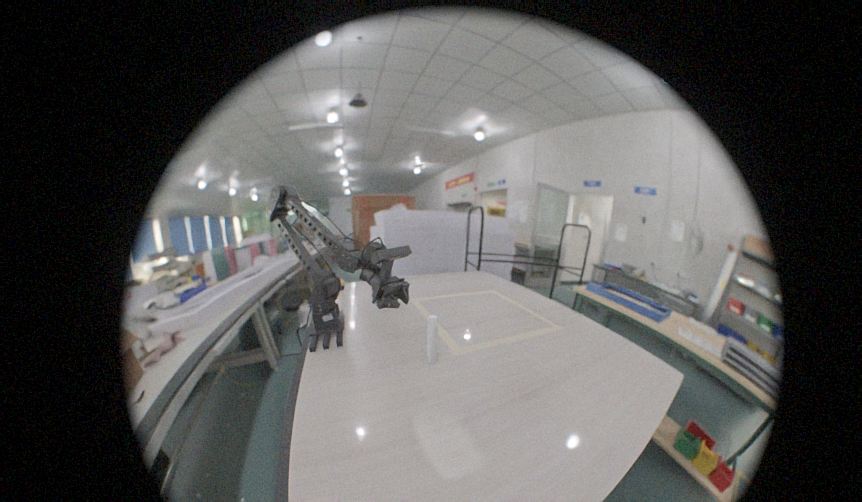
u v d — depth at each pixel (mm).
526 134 3597
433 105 2651
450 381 538
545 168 3619
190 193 2849
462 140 4425
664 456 866
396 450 357
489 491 294
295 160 4244
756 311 915
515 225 5037
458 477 317
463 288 1261
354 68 1324
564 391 508
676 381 515
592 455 337
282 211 547
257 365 1541
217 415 967
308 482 270
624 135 1872
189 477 513
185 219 4303
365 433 382
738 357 410
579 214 3741
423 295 1119
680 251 1864
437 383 529
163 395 308
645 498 679
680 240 1814
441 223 2512
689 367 1720
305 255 602
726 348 490
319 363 567
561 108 2189
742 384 378
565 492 279
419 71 1617
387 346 669
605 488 271
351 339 696
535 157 3727
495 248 2827
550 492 283
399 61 1349
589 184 2887
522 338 749
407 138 4247
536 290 3912
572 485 289
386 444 366
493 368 591
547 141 3264
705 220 1365
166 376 358
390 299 557
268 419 1075
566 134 2805
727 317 1383
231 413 1025
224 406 1056
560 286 4407
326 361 578
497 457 352
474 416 440
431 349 575
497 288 1301
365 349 647
